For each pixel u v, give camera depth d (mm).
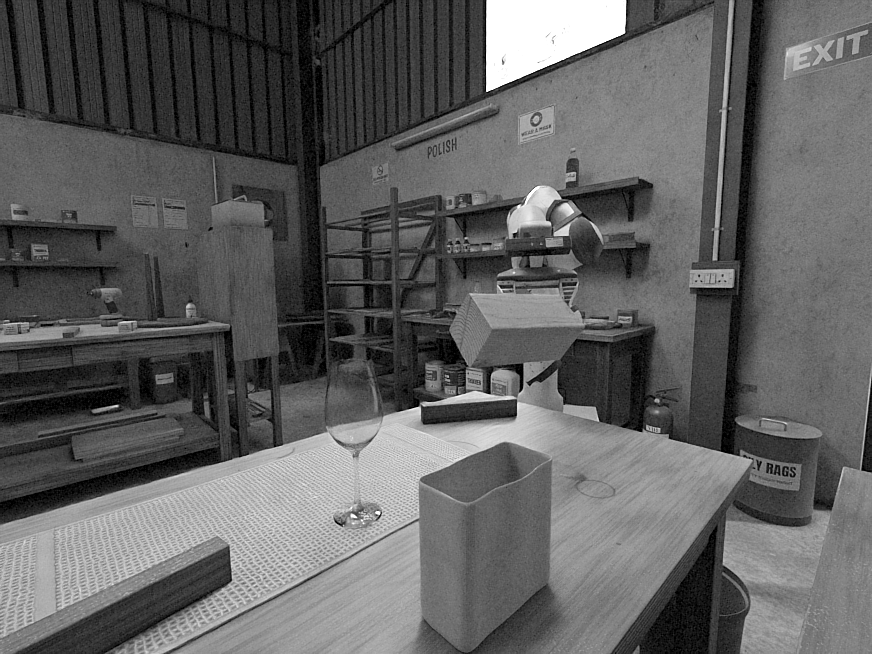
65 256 3772
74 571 507
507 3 3161
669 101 2346
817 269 1963
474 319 672
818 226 1947
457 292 3662
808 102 1935
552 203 1099
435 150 3705
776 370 2106
